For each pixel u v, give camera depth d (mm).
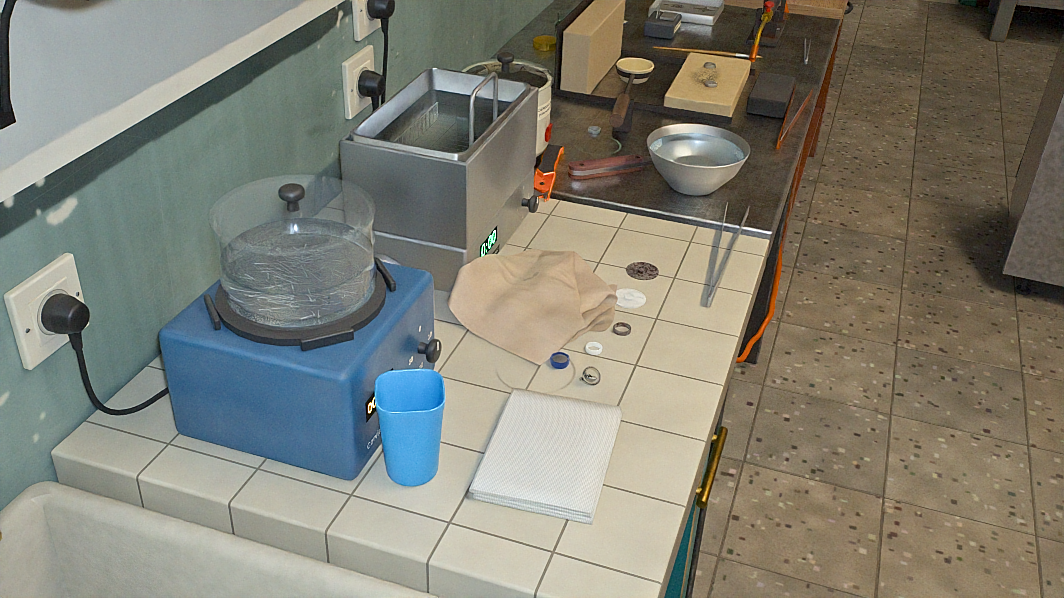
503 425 1052
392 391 992
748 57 2013
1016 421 2484
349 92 1448
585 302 1237
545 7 2251
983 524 2193
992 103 4156
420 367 1097
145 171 1077
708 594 2012
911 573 2072
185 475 1000
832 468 2322
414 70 1664
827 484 2278
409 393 997
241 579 930
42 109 925
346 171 1225
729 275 1340
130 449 1029
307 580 904
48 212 958
